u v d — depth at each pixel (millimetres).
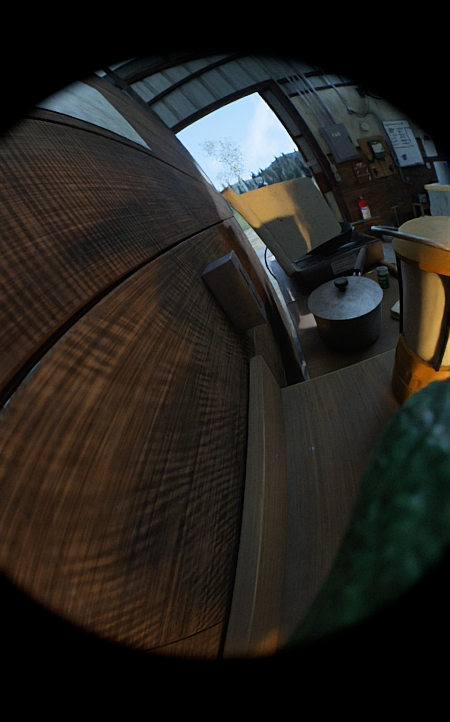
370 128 927
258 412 213
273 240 504
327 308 343
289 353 900
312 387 293
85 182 104
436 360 108
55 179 77
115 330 106
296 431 257
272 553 116
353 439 198
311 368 393
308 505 172
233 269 237
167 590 55
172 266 191
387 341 311
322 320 357
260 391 234
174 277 187
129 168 175
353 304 305
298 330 502
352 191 1709
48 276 73
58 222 81
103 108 142
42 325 67
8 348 51
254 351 349
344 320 312
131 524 67
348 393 246
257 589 78
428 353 113
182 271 208
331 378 282
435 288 79
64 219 85
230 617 61
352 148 1213
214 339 220
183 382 146
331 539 127
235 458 171
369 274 479
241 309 274
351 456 185
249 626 50
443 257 60
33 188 61
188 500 104
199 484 118
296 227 468
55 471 52
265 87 905
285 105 1061
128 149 189
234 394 217
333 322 333
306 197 401
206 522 107
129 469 82
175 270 194
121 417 91
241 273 249
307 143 1490
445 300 76
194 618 50
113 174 142
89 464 66
